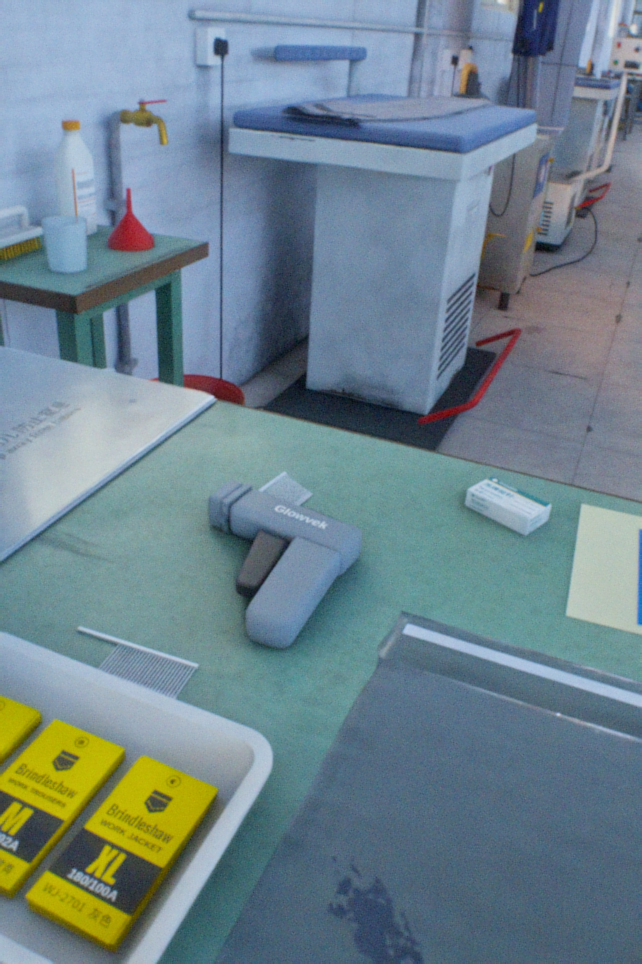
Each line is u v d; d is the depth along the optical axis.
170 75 1.903
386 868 0.375
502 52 5.159
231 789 0.404
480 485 0.667
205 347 2.410
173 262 1.483
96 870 0.352
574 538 0.634
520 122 2.309
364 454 0.737
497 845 0.388
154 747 0.425
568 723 0.461
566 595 0.569
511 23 5.205
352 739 0.443
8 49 1.424
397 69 3.374
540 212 3.674
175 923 0.320
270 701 0.465
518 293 3.852
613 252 4.752
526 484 0.705
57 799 0.384
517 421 2.583
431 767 0.429
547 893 0.367
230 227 2.370
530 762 0.435
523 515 0.629
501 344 3.209
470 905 0.360
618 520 0.660
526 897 0.365
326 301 2.488
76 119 1.641
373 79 3.145
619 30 11.966
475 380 2.811
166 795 0.390
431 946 0.342
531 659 0.508
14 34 1.427
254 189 2.450
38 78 1.511
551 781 0.424
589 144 5.557
